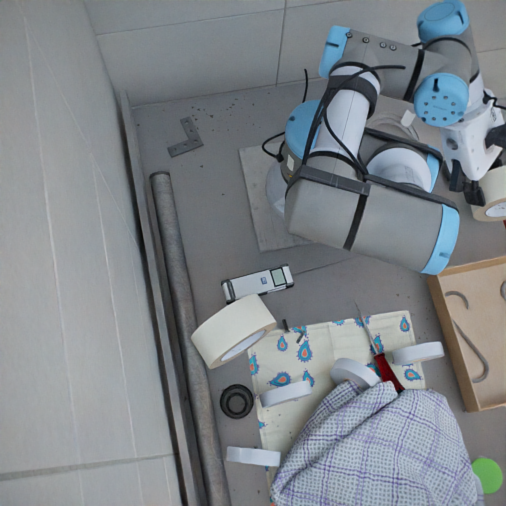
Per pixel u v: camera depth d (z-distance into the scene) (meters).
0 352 0.244
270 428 0.883
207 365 0.905
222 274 0.951
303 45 1.020
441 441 0.836
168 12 0.871
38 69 0.425
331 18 0.969
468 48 0.727
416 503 0.773
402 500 0.778
